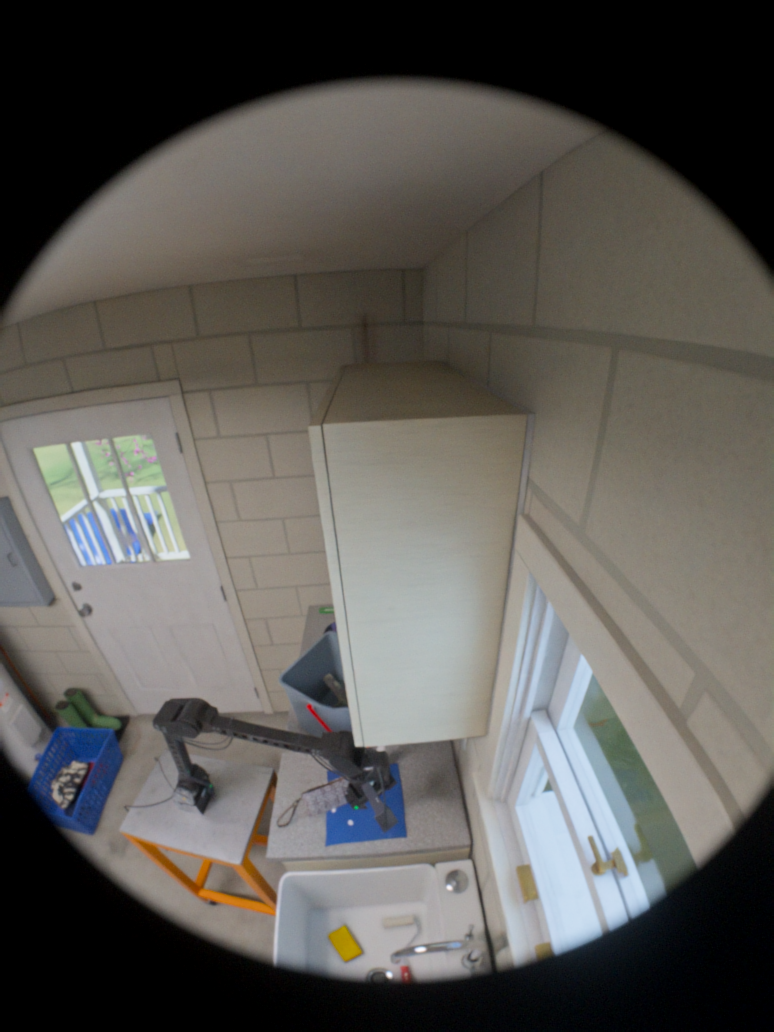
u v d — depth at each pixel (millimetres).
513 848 778
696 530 261
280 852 1076
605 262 330
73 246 534
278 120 275
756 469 207
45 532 1805
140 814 1164
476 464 557
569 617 440
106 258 699
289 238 780
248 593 2066
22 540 1773
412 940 1076
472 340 821
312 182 454
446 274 1012
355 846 1094
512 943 610
